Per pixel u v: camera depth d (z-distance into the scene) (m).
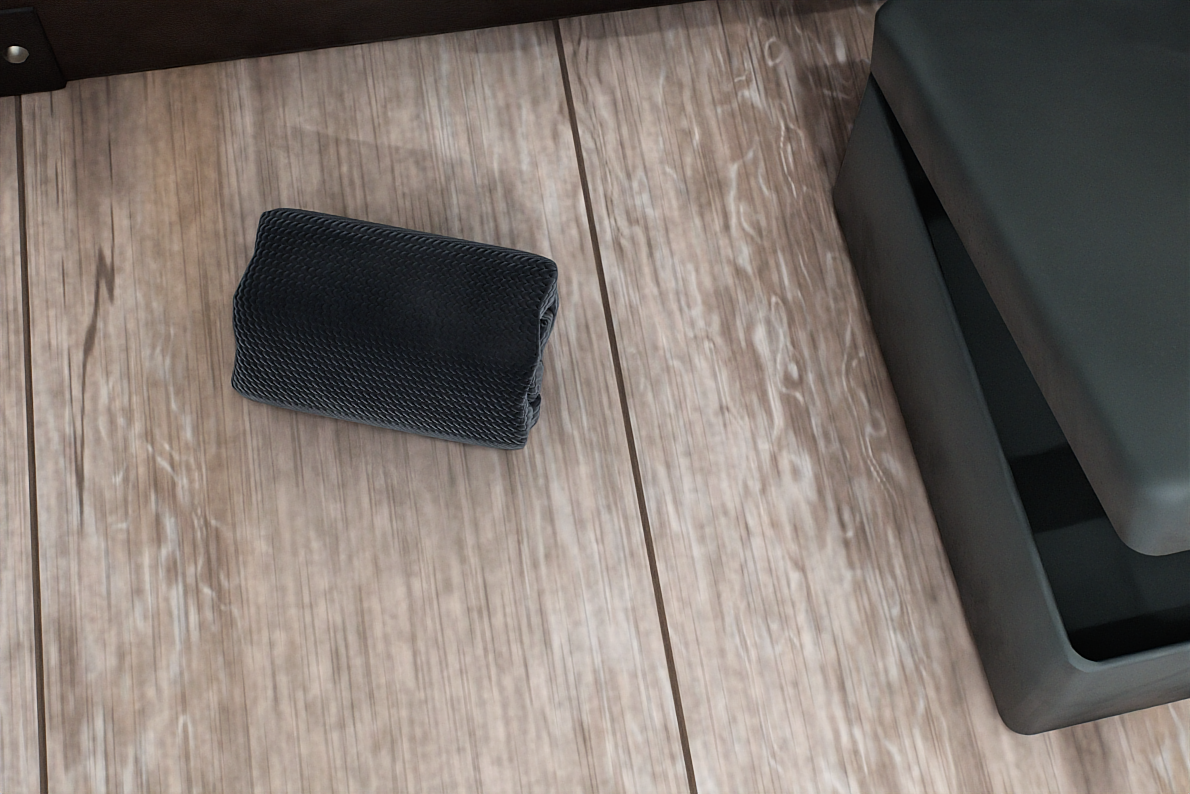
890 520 0.540
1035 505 0.540
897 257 0.524
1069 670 0.456
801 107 0.597
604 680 0.516
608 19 0.608
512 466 0.541
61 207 0.570
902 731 0.514
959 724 0.516
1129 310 0.420
